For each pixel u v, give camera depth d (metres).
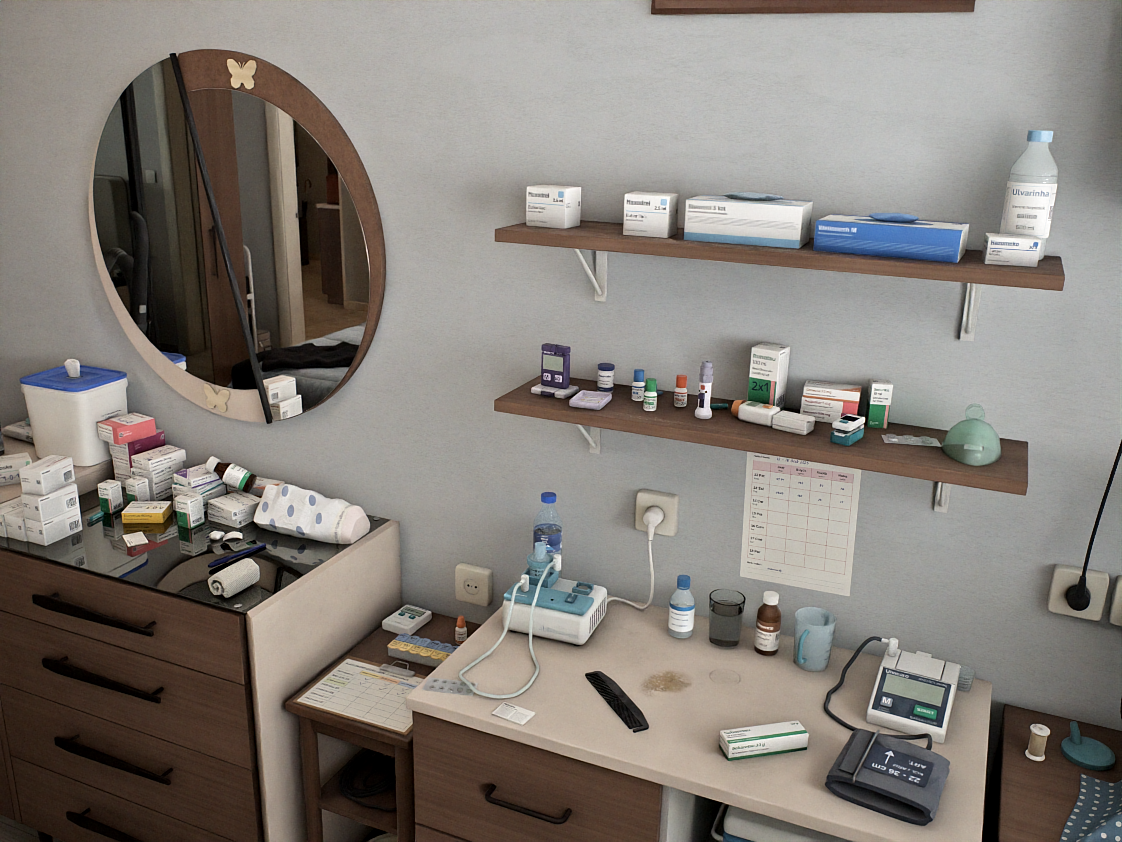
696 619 1.990
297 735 2.020
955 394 1.709
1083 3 1.483
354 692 1.959
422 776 1.760
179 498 2.186
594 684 1.755
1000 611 1.779
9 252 2.553
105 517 2.241
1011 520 1.728
